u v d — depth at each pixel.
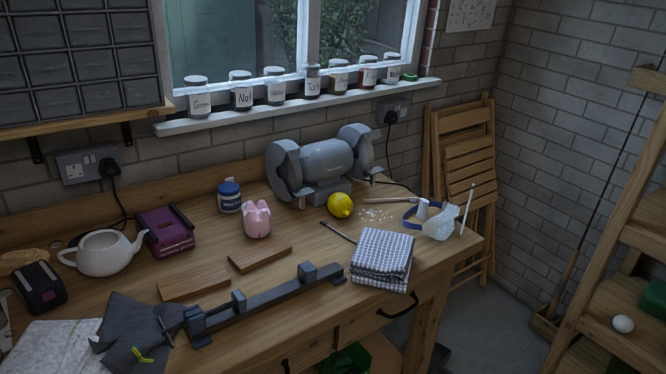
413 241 1.165
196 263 1.142
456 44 1.879
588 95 1.830
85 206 1.216
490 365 2.005
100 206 1.241
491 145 2.173
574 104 1.886
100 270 1.041
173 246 1.143
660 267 1.776
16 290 0.983
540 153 2.069
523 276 2.324
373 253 1.123
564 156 1.979
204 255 1.172
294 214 1.366
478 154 2.080
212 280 1.066
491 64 2.092
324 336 1.098
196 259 1.156
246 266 1.117
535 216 2.175
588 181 1.921
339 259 1.192
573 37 1.820
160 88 1.062
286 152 1.295
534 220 2.186
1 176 1.092
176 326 0.889
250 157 1.486
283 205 1.407
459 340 2.119
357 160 1.490
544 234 2.161
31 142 1.075
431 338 1.539
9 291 1.016
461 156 2.017
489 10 1.892
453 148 1.978
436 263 1.205
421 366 1.599
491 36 1.996
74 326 0.925
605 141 1.823
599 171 1.873
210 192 1.437
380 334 1.844
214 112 1.362
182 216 1.189
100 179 1.240
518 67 2.049
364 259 1.105
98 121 0.999
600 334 1.558
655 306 1.610
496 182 2.173
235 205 1.341
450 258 1.239
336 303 1.051
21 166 1.109
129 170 1.278
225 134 1.412
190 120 1.295
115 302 0.993
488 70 2.099
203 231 1.262
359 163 1.485
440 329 2.171
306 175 1.356
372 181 1.460
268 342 0.940
